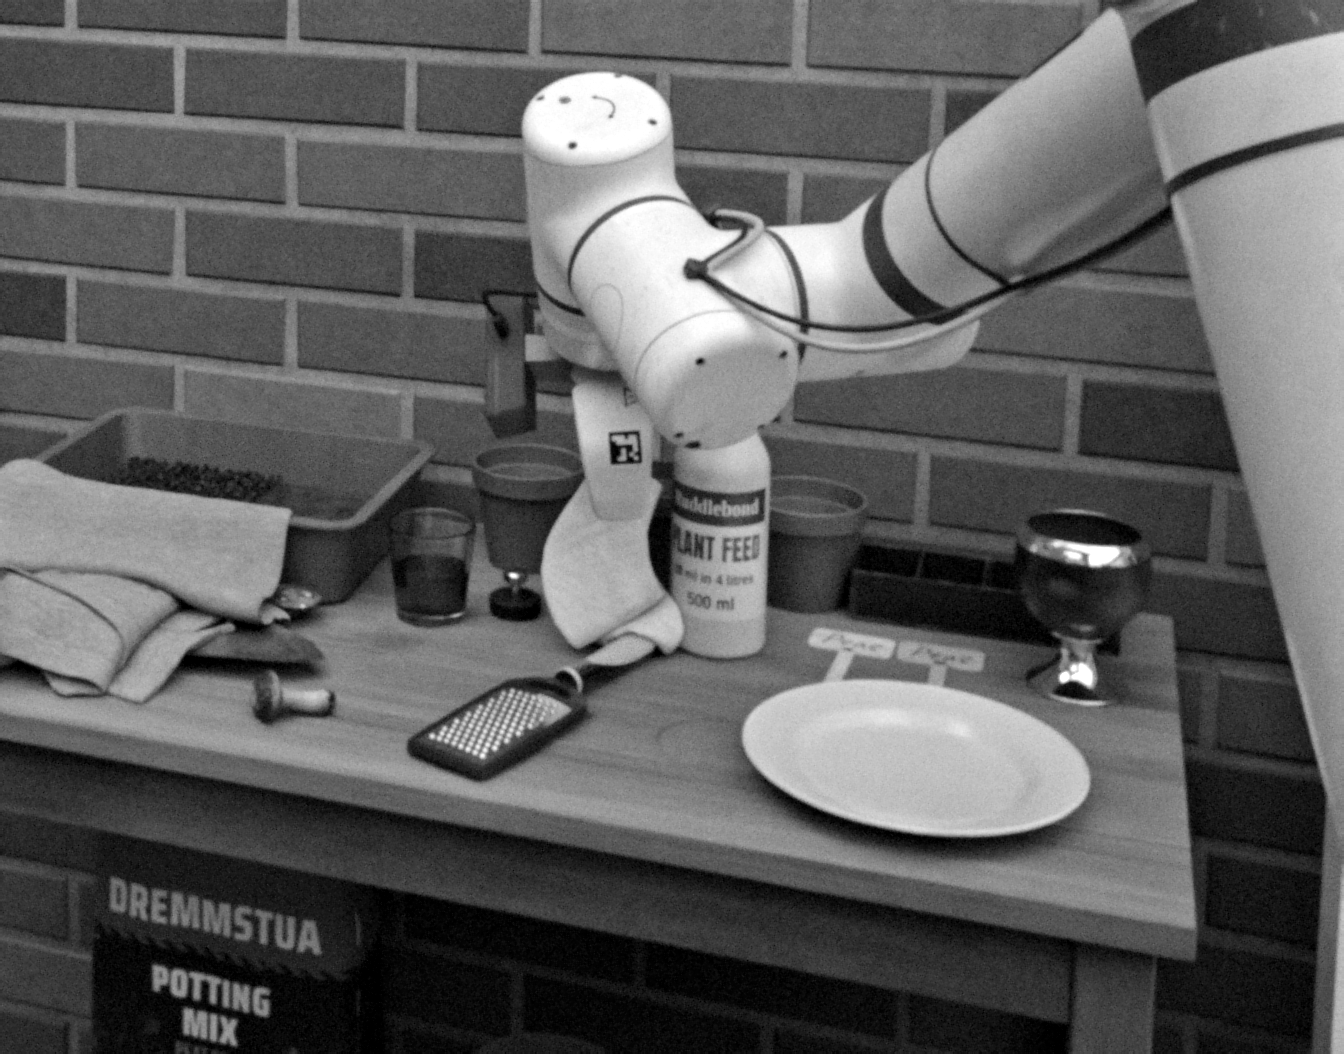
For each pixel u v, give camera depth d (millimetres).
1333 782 764
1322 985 1493
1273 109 789
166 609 1602
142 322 1995
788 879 1308
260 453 1919
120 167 1988
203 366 1980
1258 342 787
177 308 1980
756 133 1774
